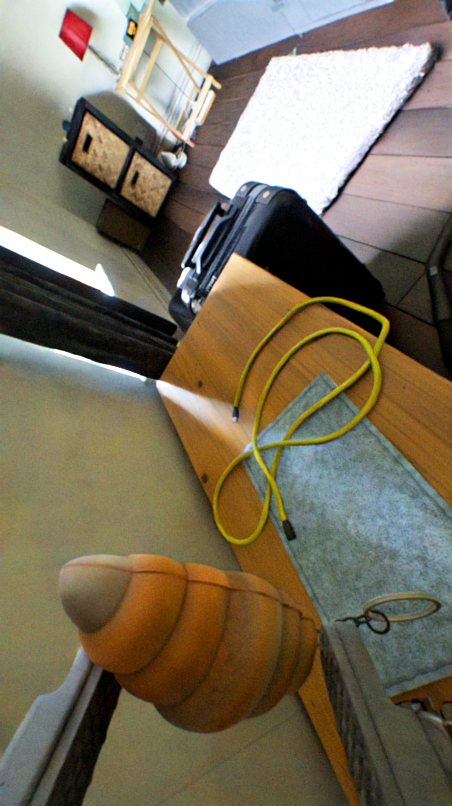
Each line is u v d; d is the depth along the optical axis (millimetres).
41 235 1600
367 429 370
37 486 448
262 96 1751
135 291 1754
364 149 1143
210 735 329
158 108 2628
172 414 721
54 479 473
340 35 1434
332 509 380
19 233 1412
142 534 481
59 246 1624
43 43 2202
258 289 587
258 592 87
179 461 689
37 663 300
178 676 74
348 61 1270
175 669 73
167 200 2652
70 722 75
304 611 107
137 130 2632
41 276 757
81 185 2733
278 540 433
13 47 2162
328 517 382
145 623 72
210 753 318
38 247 1432
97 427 627
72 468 509
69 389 677
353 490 366
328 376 430
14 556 361
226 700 76
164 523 523
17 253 719
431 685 281
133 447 640
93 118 2196
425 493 311
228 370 601
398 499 328
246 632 80
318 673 354
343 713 82
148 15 1983
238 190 792
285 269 770
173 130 2432
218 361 632
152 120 2657
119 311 887
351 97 1238
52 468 487
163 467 641
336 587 356
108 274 1725
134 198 2535
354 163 1158
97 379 774
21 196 2141
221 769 313
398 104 1086
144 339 790
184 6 1922
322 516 388
